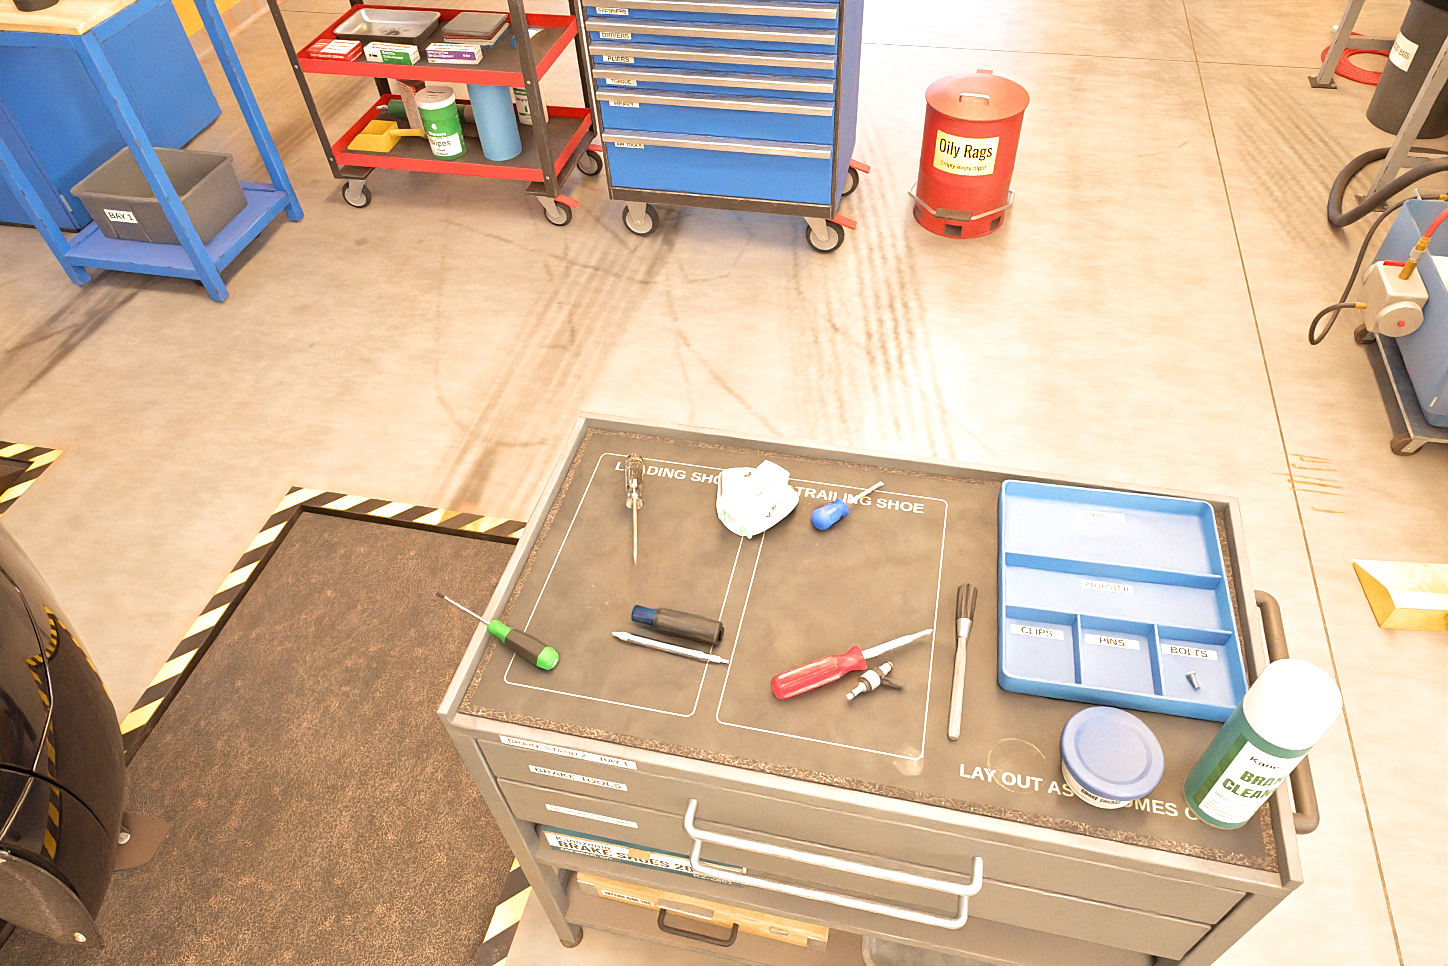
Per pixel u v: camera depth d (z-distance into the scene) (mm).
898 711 1061
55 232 2937
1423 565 2135
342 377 2722
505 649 1136
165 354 2825
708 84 2634
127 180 3108
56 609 1241
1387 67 3361
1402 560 2148
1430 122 3326
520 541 1225
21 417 2659
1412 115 2879
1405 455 2355
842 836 1068
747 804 1062
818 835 1081
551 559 1226
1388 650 1994
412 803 1870
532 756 1098
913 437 2471
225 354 2814
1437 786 1794
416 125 3249
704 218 3210
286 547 2327
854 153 3464
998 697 1068
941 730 1043
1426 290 2233
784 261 3024
